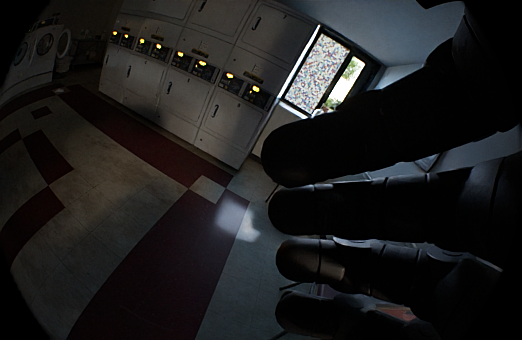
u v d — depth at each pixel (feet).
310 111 10.066
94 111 5.965
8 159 1.811
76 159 3.883
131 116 7.136
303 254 0.265
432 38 2.832
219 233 4.744
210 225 4.818
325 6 5.437
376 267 0.206
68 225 2.576
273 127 8.426
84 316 1.526
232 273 3.935
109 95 7.197
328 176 0.172
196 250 3.996
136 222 3.726
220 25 5.215
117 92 7.049
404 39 4.126
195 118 6.923
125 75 6.261
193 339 2.335
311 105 9.907
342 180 7.370
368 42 6.343
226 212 5.518
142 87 6.582
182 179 5.729
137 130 6.565
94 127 5.288
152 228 3.847
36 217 2.030
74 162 3.770
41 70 4.243
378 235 0.190
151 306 2.487
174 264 3.441
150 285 2.808
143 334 1.969
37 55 3.251
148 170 5.247
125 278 2.627
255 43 5.341
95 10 6.607
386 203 0.178
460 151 2.402
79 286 1.895
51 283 1.453
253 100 6.253
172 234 4.012
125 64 6.354
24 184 2.126
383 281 0.187
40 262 1.523
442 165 2.862
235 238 4.861
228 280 3.737
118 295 2.288
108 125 5.822
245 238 5.026
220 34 5.377
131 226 3.574
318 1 5.306
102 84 6.994
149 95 6.772
